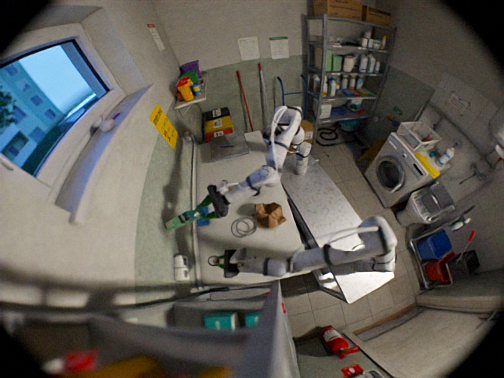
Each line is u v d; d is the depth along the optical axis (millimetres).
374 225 349
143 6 545
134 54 577
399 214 1530
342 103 2168
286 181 1223
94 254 301
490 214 508
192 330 179
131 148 572
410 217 1304
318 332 1098
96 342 140
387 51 1020
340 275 799
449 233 794
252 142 1356
